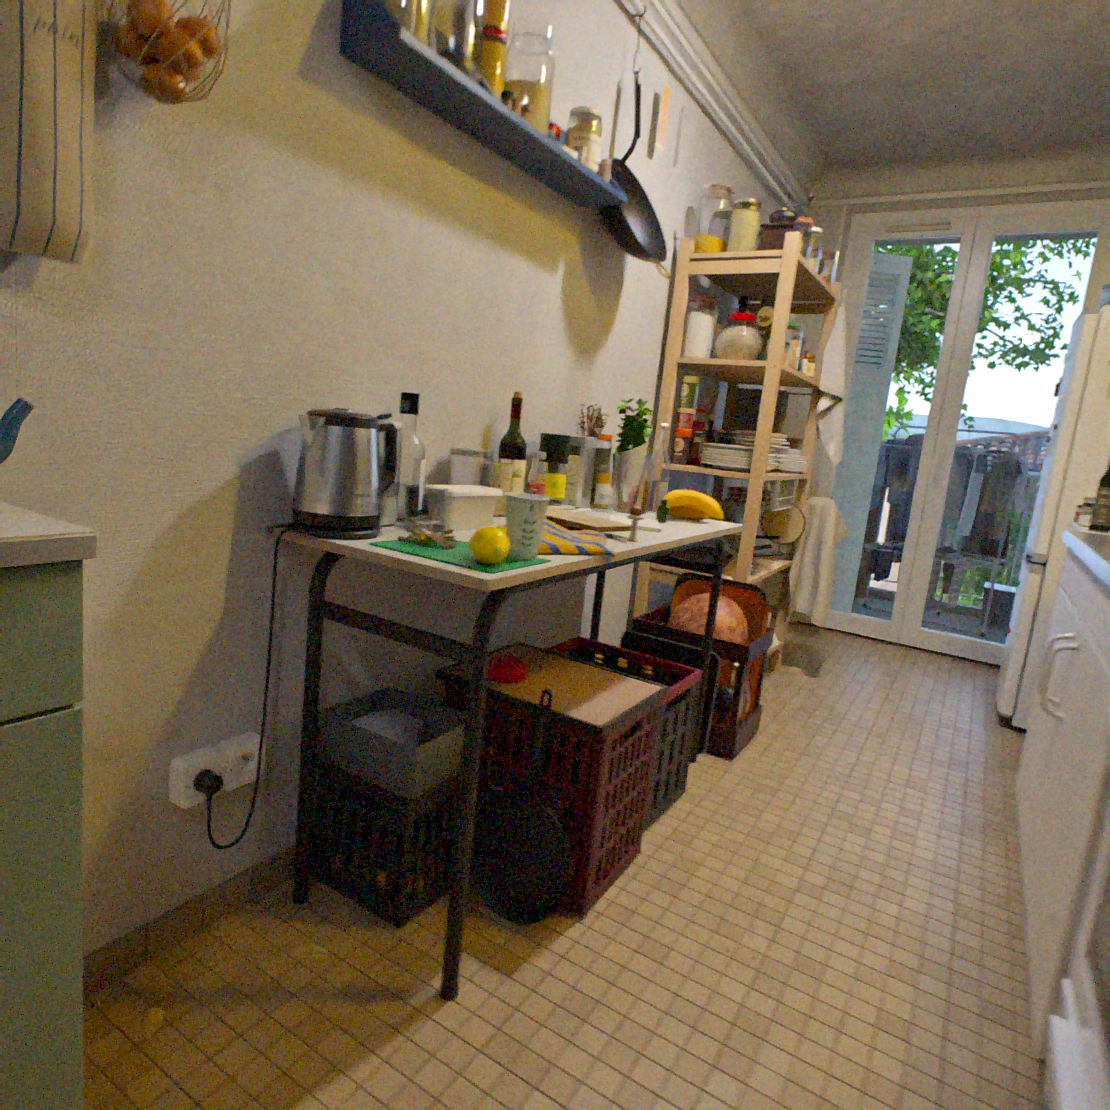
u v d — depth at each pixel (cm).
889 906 163.0
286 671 142.3
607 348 231.9
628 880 162.5
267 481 131.0
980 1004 136.2
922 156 356.2
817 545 312.4
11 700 62.9
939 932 155.8
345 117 132.0
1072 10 233.7
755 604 246.0
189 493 118.6
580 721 141.8
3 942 65.7
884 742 257.3
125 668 114.4
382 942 135.8
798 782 219.3
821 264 276.5
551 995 127.4
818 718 274.0
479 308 173.9
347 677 157.0
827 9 246.1
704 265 254.5
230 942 131.9
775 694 295.8
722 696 234.1
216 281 116.3
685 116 251.2
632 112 219.8
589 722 141.5
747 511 252.6
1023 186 348.9
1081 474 263.4
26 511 71.3
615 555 140.1
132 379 107.8
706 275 280.2
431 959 132.9
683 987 132.5
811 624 418.9
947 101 300.0
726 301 316.8
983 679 347.6
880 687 319.0
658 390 271.3
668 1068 115.2
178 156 107.9
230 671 131.2
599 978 132.6
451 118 151.7
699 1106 109.2
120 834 118.4
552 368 206.1
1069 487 265.5
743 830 188.7
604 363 231.9
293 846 150.8
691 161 261.6
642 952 140.4
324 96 127.5
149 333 108.7
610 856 156.4
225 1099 102.5
